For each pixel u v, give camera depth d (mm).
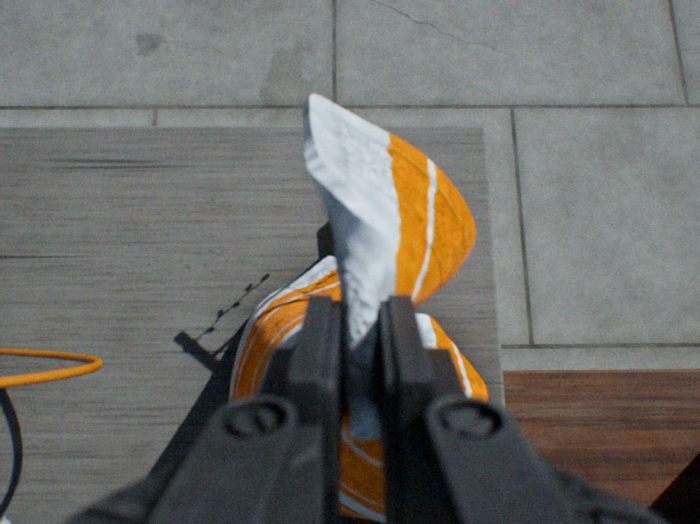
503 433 70
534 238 1256
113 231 405
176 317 391
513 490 60
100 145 420
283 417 77
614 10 1396
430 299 396
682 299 1228
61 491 364
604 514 61
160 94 1327
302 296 349
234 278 398
